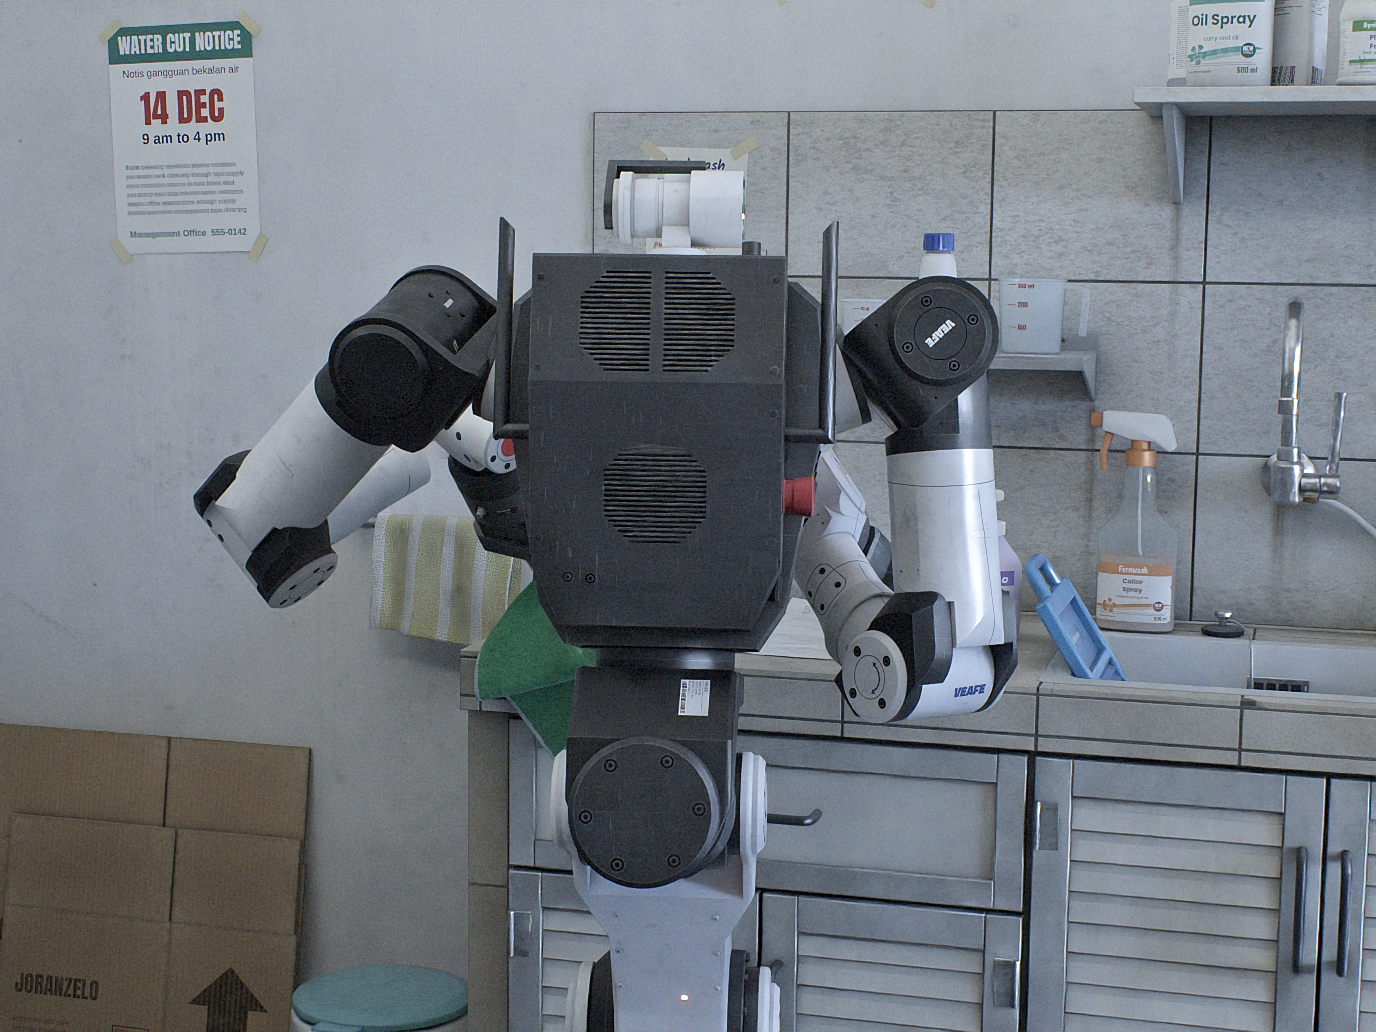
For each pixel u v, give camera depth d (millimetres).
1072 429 2655
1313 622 2604
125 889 3031
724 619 1738
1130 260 2613
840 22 2683
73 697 3082
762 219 2729
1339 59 2332
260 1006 2968
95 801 3061
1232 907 2229
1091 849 2260
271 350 2939
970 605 1836
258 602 2987
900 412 1816
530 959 2439
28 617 3087
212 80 2916
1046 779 2259
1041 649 2461
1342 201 2541
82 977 3041
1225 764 2204
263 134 2907
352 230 2888
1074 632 2426
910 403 1804
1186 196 2588
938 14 2649
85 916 3045
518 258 2830
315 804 2998
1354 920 2190
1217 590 2630
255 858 2982
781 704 2322
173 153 2944
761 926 2378
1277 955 2217
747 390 1705
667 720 1731
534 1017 2446
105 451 3024
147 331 2986
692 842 1659
